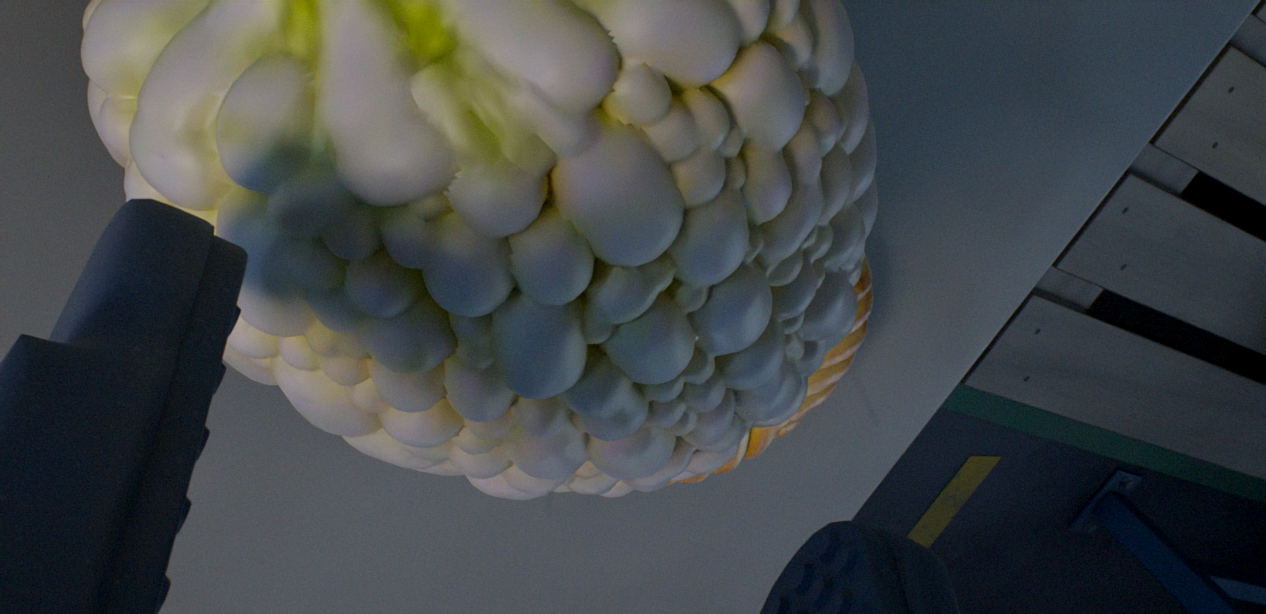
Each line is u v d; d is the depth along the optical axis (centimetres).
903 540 17.3
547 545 34.3
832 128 19.9
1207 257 171.4
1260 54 159.7
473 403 19.3
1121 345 173.1
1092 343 170.3
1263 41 158.8
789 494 37.2
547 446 20.4
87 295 14.3
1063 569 225.0
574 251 17.9
